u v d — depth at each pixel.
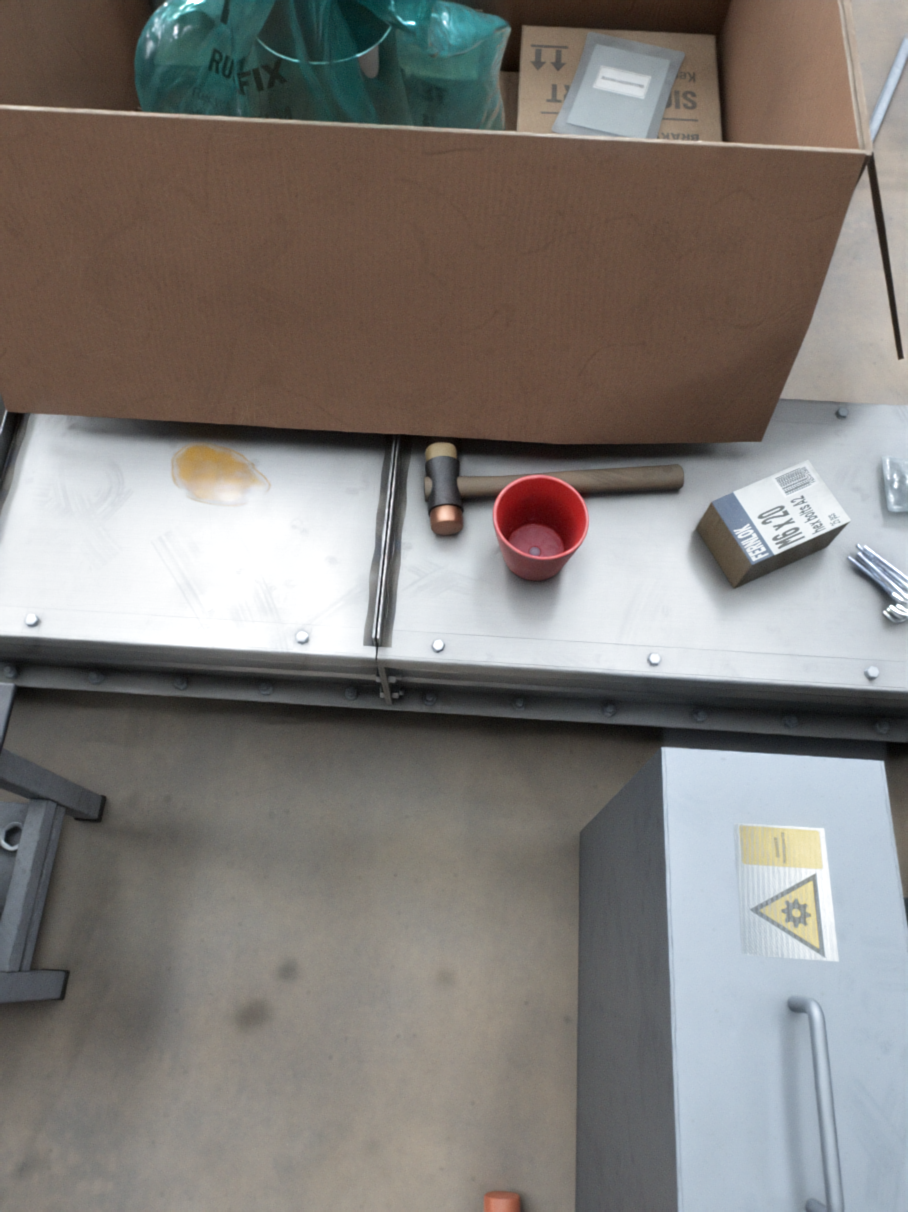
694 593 1.077
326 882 1.314
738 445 1.155
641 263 0.938
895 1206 0.673
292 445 1.150
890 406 1.179
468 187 0.894
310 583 1.078
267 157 0.885
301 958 1.275
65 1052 1.228
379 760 1.382
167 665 1.245
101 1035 1.236
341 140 0.870
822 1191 0.677
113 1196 1.166
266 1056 1.228
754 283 0.946
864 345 1.681
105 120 0.869
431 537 1.103
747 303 0.962
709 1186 0.678
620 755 1.387
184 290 0.987
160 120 0.866
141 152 0.888
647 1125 0.787
